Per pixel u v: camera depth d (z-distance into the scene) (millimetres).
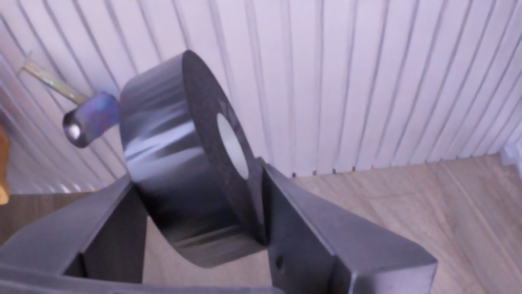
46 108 504
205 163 100
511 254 579
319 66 495
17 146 585
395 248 70
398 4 392
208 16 399
